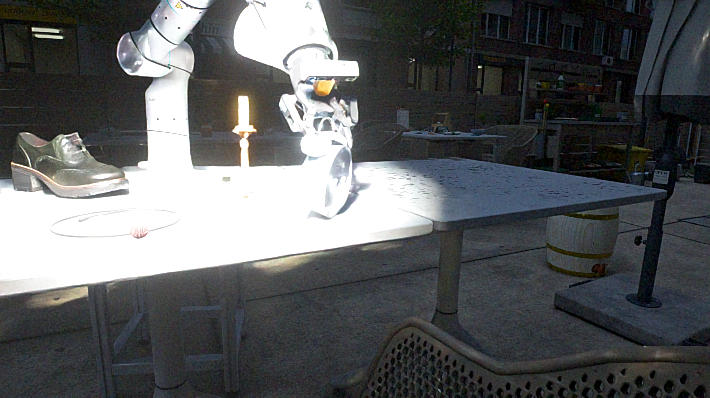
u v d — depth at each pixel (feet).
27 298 6.764
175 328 2.866
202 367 4.491
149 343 5.612
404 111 12.316
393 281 7.924
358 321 6.385
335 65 2.282
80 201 2.592
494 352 5.620
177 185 3.197
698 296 7.472
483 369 1.539
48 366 5.012
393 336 1.934
